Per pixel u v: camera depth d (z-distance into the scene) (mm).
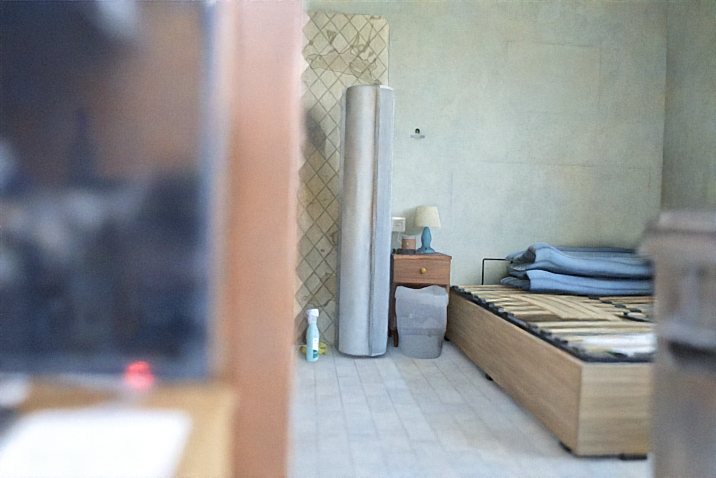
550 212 3887
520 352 2404
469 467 1817
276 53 750
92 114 545
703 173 3509
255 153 753
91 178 548
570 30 3845
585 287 3288
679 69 3761
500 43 3812
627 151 3911
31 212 545
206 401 696
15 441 546
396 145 3787
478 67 3807
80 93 544
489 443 2018
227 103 760
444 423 2206
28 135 542
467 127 3818
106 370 557
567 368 1965
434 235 3831
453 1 3776
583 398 1863
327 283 3423
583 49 3858
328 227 3463
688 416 794
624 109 3897
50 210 546
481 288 3550
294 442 1978
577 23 3847
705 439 766
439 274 3438
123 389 710
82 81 543
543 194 3878
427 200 3818
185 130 553
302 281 3416
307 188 3478
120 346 557
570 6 3838
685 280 770
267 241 759
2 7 535
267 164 755
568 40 3847
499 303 2964
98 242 551
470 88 3809
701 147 3532
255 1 745
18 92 539
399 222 3815
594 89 3875
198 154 555
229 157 763
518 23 3816
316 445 1959
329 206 3473
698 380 776
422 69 3779
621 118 3898
